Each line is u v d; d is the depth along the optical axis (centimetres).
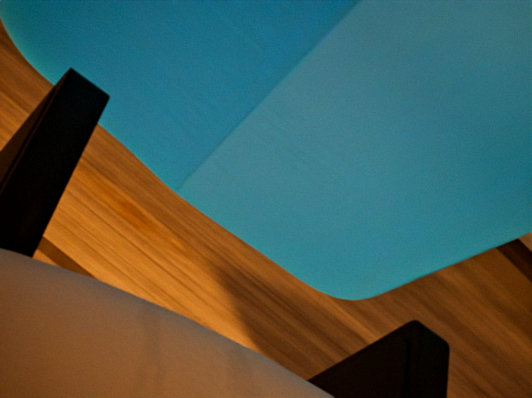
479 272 15.9
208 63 13.6
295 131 13.7
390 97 12.0
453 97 11.4
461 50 10.6
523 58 10.2
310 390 5.5
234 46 12.9
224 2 12.3
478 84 10.9
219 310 23.1
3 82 19.0
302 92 12.8
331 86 12.4
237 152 15.0
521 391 18.7
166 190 19.3
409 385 8.4
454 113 11.6
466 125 11.6
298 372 23.9
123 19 14.1
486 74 10.7
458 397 20.4
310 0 11.3
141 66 14.7
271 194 15.5
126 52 14.7
